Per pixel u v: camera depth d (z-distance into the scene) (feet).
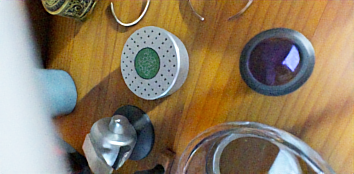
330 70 0.435
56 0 0.664
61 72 0.853
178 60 0.524
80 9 0.714
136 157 0.718
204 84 0.581
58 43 0.903
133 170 0.755
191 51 0.590
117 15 0.716
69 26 0.853
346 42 0.417
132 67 0.600
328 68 0.436
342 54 0.423
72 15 0.727
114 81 0.756
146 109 0.695
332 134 0.445
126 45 0.603
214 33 0.551
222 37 0.542
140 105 0.706
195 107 0.602
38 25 0.881
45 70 0.805
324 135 0.452
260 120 0.516
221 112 0.564
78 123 0.891
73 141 0.923
